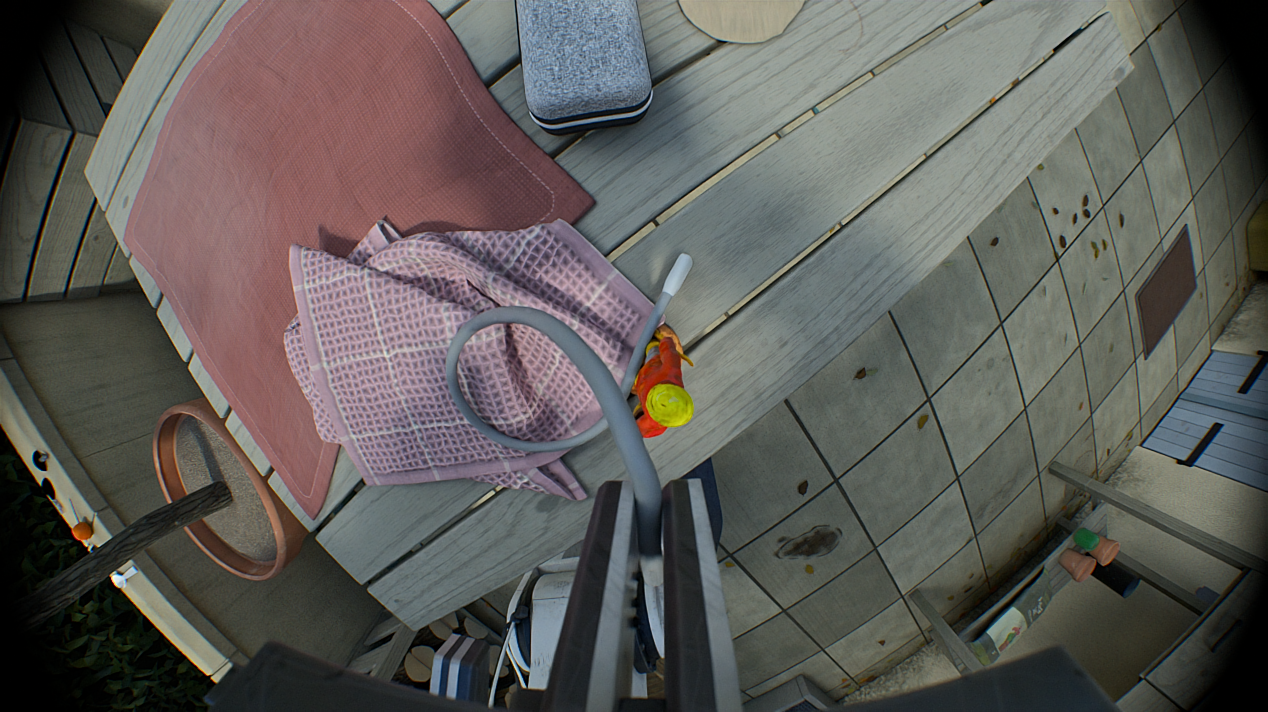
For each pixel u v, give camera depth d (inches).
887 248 7.96
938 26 6.60
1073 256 34.64
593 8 5.31
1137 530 34.28
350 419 7.73
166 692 21.17
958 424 39.66
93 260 23.47
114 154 6.73
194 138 6.80
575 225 7.89
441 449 8.33
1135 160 31.00
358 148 7.26
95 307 26.29
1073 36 6.55
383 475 8.30
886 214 7.78
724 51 7.00
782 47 6.94
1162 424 39.74
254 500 24.38
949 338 37.22
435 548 9.67
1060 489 43.07
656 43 6.97
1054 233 34.08
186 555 25.11
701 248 8.01
